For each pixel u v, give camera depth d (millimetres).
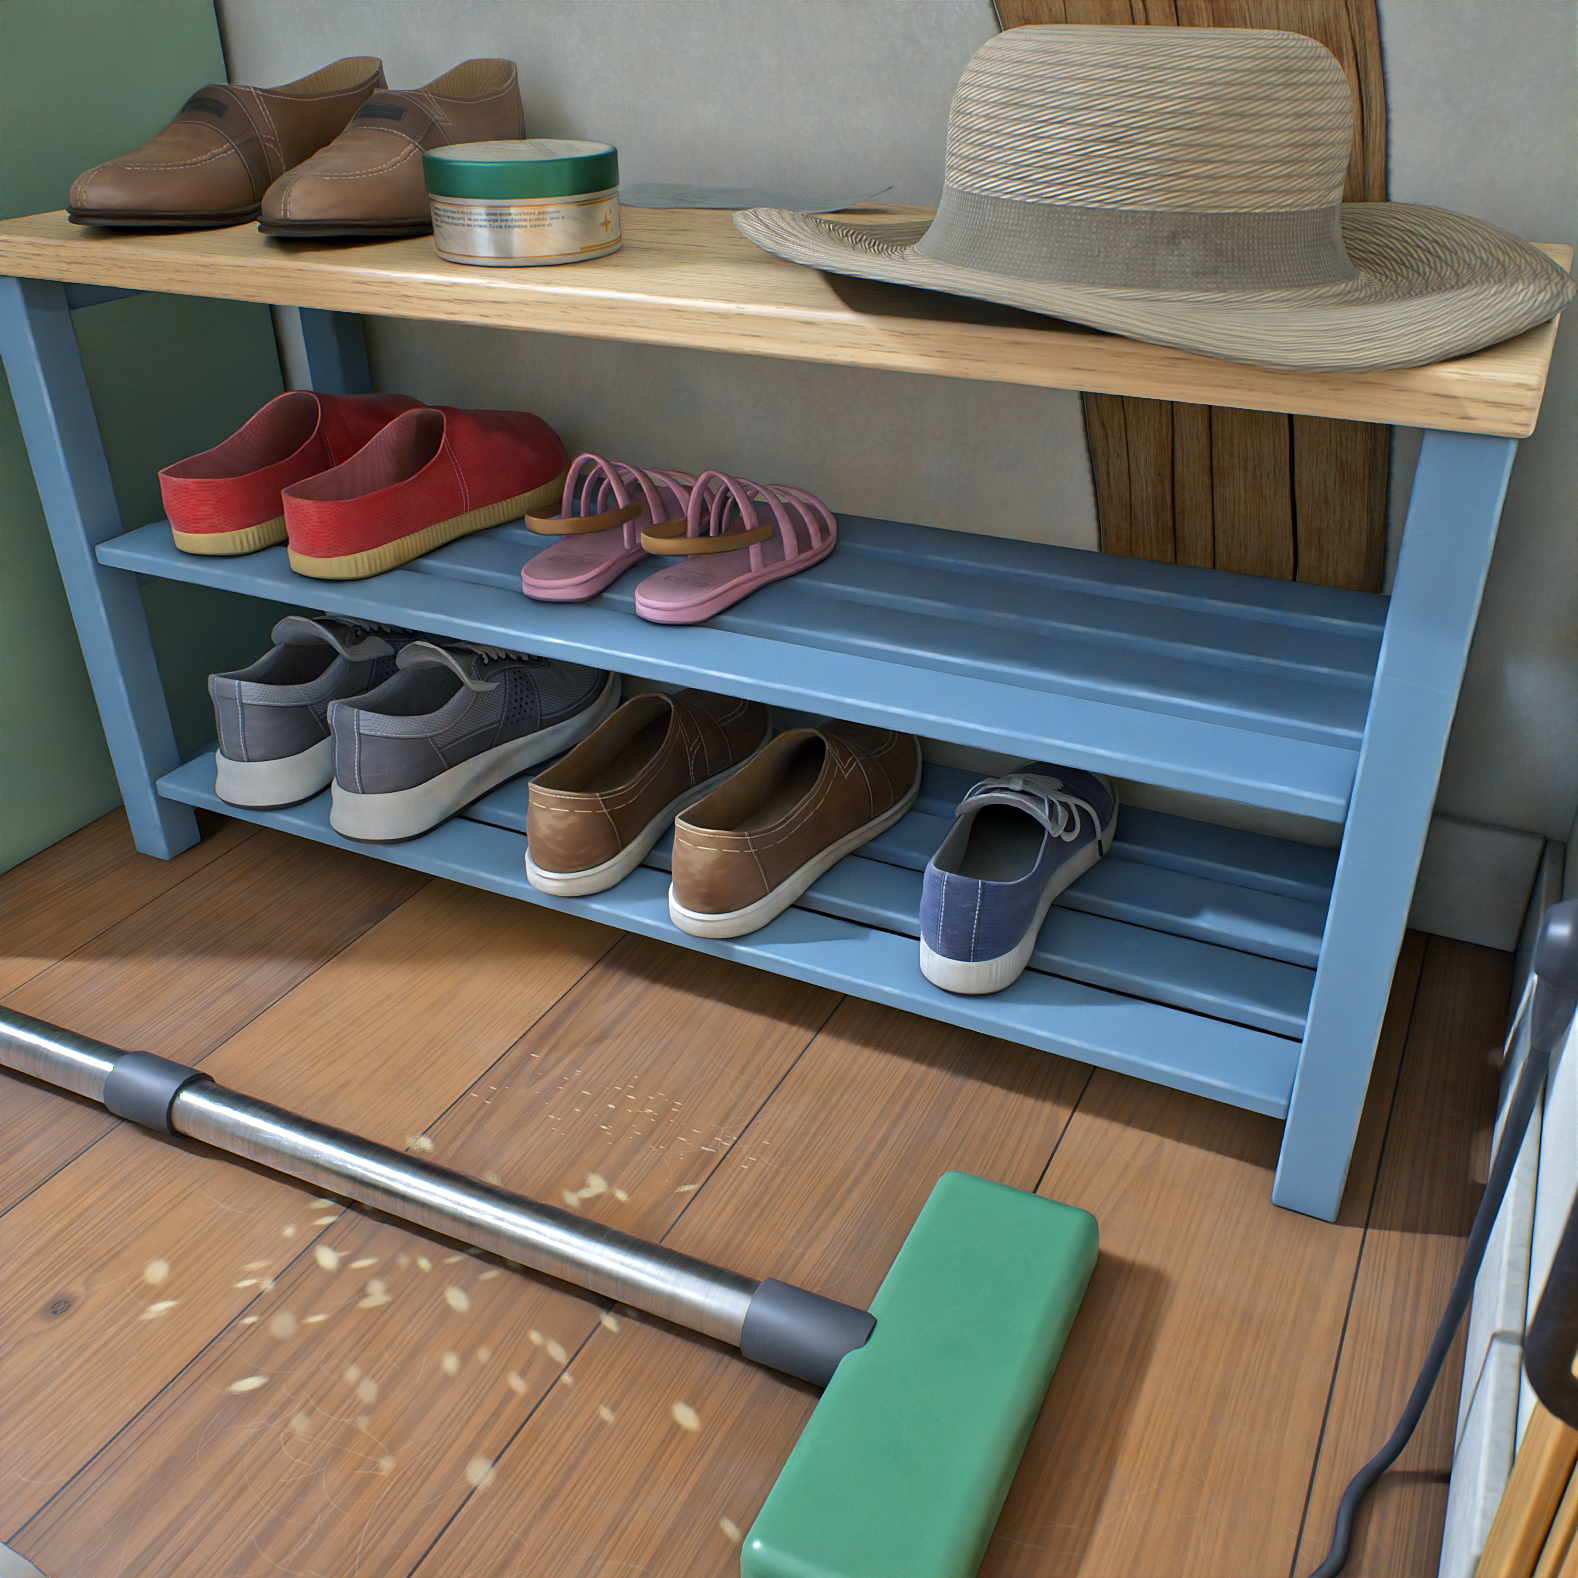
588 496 998
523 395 1188
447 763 1045
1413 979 995
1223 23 844
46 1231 813
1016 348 654
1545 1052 538
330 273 803
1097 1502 665
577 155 782
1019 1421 661
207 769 1125
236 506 983
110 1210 826
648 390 1134
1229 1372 724
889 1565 598
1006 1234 750
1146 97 622
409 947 1041
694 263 793
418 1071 926
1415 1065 919
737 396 1102
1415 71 821
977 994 866
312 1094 908
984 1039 946
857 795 1000
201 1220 819
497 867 1000
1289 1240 797
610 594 932
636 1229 809
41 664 1121
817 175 999
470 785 1063
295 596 952
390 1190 795
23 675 1109
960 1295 717
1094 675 819
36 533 1094
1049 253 658
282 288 823
